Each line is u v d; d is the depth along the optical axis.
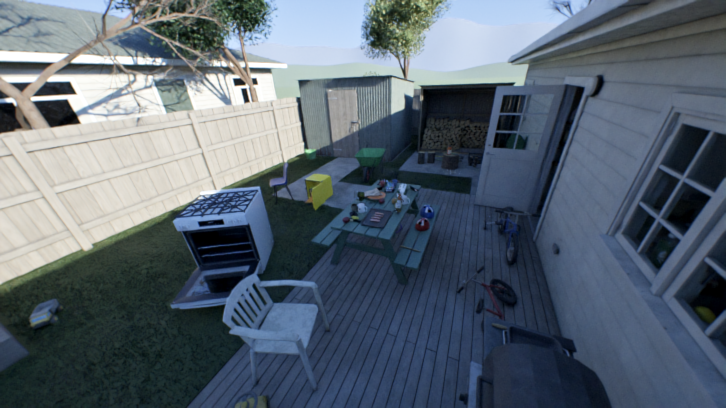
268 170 6.870
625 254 1.587
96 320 2.599
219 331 2.432
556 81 3.842
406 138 8.338
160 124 4.404
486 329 1.423
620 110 1.940
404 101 7.412
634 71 1.841
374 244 3.601
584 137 2.497
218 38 6.315
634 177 1.590
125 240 3.977
